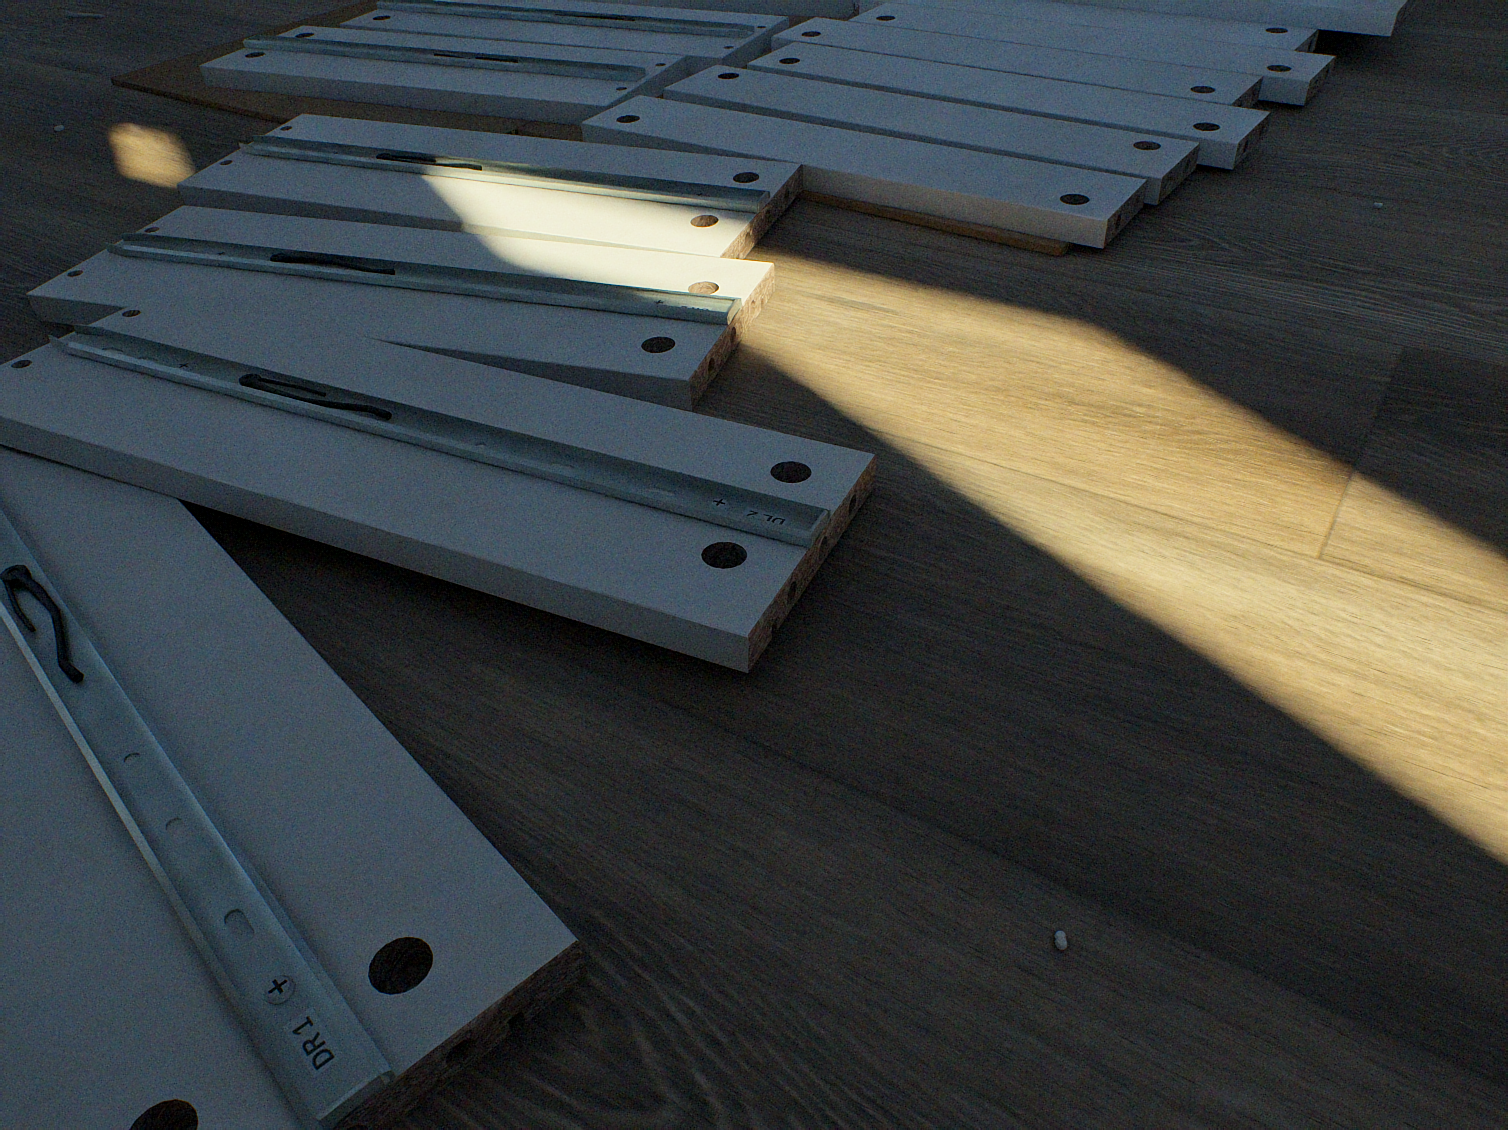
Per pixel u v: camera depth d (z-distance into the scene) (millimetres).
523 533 373
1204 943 274
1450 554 380
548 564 360
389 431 419
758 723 336
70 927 275
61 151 774
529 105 755
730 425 433
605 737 335
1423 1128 238
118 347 480
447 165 655
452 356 498
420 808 298
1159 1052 254
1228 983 266
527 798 318
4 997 261
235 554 412
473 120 767
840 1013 264
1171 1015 260
